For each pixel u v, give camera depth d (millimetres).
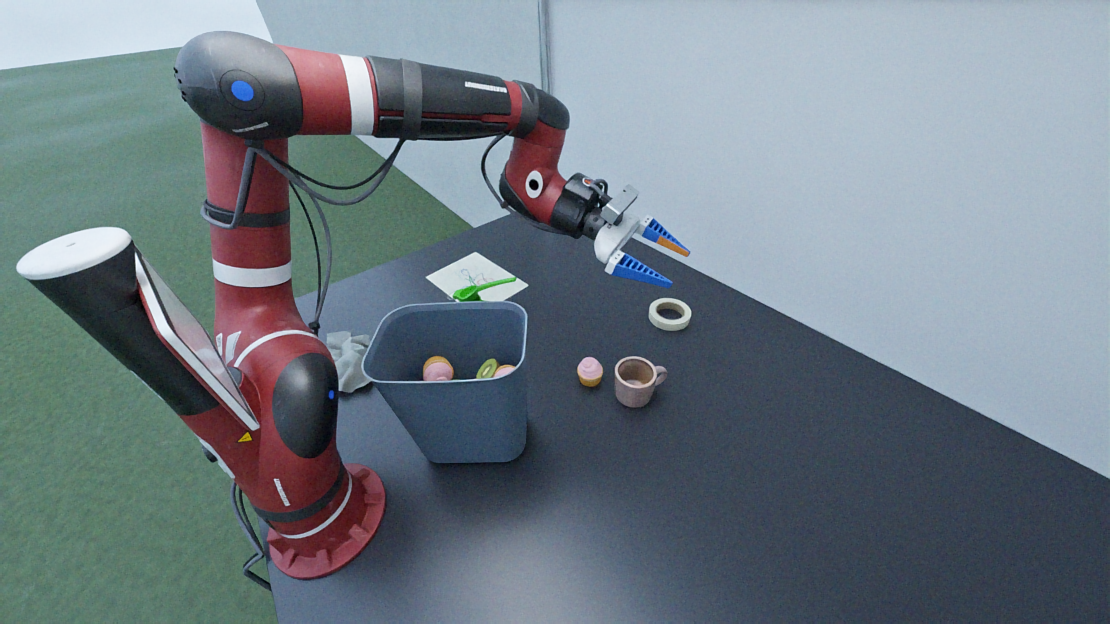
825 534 700
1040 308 717
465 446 778
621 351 1057
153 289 418
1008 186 685
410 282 1355
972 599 620
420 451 871
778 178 980
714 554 688
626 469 812
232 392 448
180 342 368
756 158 1001
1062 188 639
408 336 798
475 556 708
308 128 468
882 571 654
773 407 900
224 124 432
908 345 911
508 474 819
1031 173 658
